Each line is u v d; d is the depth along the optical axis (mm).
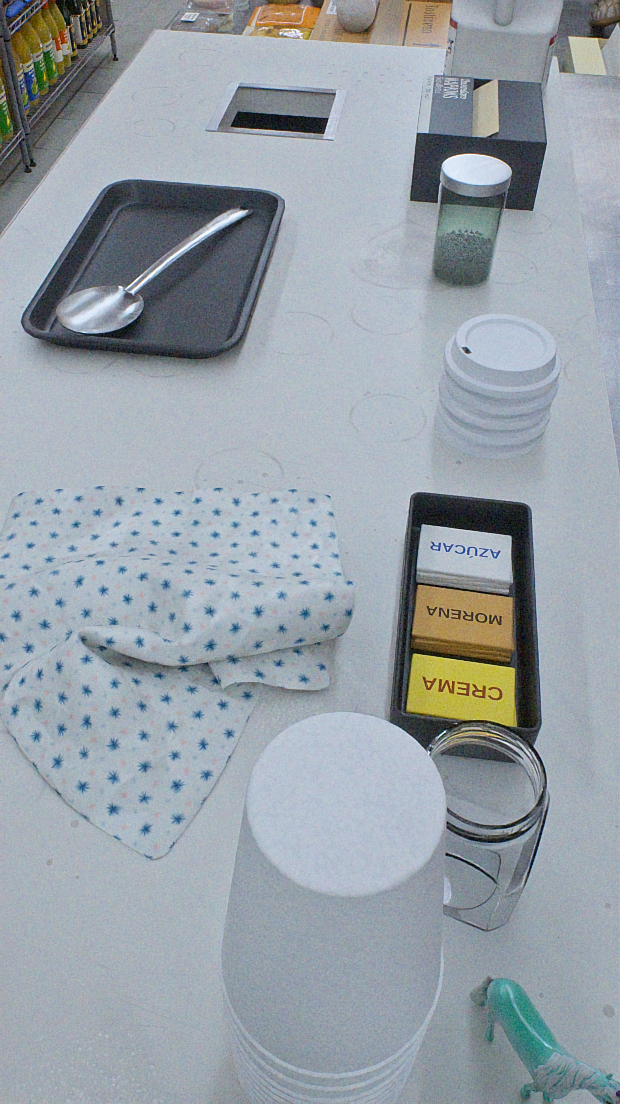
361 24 1573
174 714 563
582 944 489
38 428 775
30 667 572
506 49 1224
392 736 280
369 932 262
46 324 873
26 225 1015
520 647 619
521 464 756
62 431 773
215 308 902
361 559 678
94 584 604
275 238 970
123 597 597
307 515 699
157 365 840
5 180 3484
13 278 938
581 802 546
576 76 1436
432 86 1108
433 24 1628
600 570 676
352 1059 326
